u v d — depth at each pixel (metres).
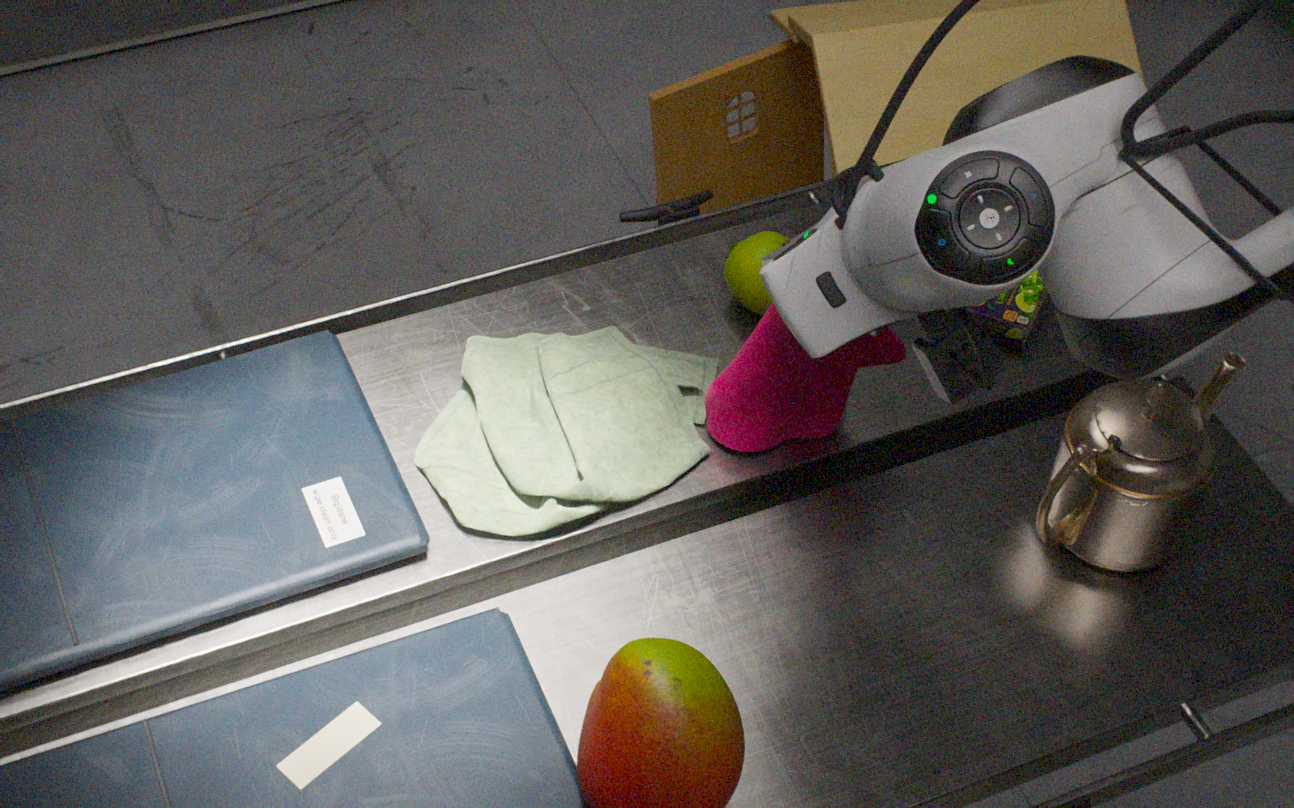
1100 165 0.959
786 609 1.326
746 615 1.321
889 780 1.233
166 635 1.279
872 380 1.483
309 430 1.398
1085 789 1.243
